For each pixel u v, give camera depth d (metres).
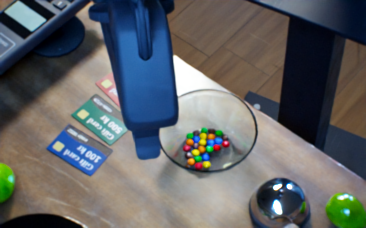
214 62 2.483
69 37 1.320
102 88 1.263
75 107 1.244
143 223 1.123
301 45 1.651
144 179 1.165
